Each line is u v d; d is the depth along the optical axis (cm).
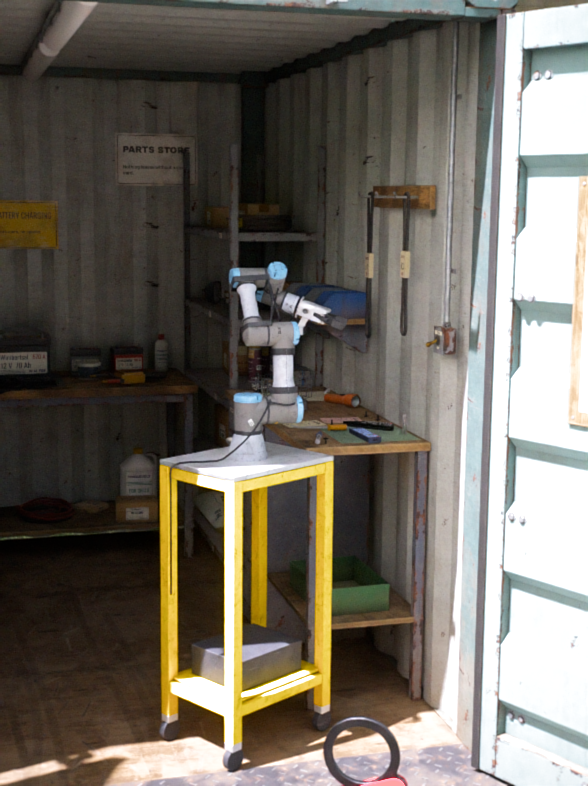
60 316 627.3
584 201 332.2
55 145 613.4
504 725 378.3
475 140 379.0
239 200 638.8
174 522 391.8
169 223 634.7
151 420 645.9
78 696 438.0
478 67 374.3
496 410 363.2
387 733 297.4
